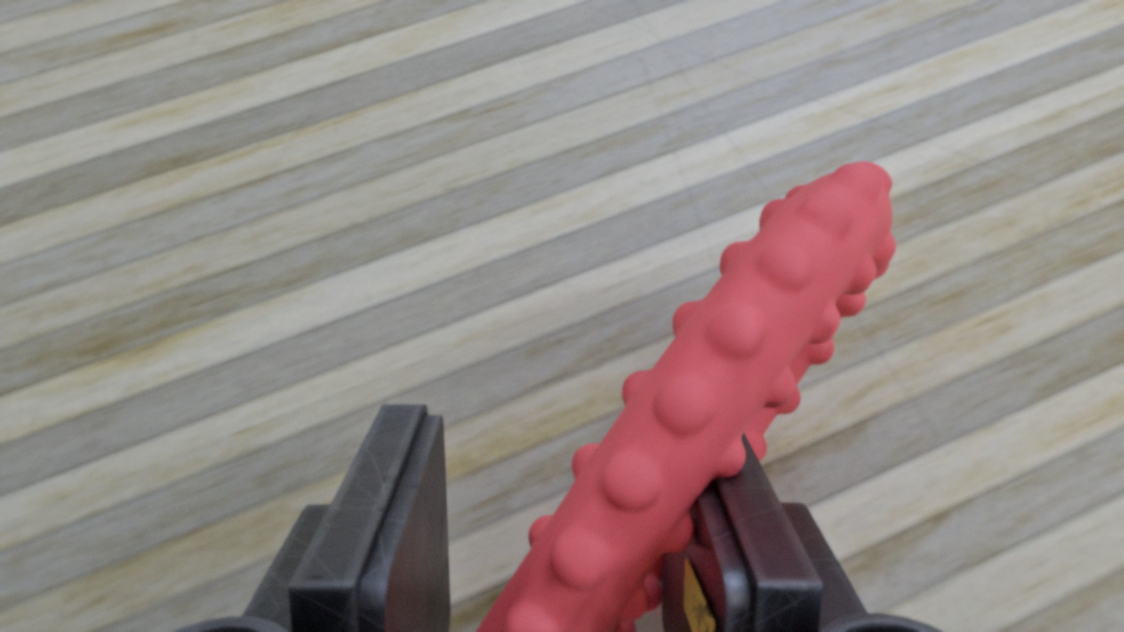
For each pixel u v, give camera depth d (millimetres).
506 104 161
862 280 90
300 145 157
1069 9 171
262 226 149
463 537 124
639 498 78
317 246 147
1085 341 137
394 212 150
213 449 130
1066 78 163
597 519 80
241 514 125
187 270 145
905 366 135
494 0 174
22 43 169
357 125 159
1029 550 122
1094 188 151
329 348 138
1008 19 170
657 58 166
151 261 146
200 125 159
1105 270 143
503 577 121
